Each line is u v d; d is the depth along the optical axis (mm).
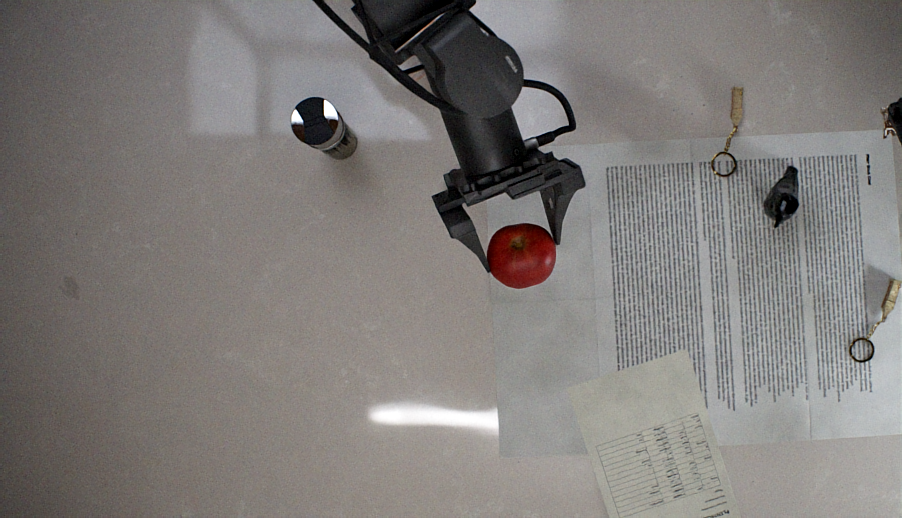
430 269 966
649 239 965
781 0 974
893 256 963
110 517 959
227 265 968
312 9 978
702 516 954
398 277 966
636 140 970
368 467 959
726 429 957
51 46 979
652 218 966
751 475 955
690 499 954
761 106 970
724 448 957
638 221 966
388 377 962
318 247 968
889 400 957
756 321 961
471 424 960
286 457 960
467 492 957
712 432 957
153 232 970
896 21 973
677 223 966
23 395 965
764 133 969
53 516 960
